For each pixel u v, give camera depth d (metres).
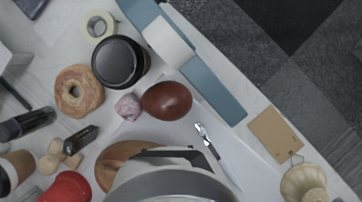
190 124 0.391
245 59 1.231
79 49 0.388
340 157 1.265
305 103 1.237
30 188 0.448
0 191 0.330
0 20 0.394
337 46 1.168
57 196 0.361
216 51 0.367
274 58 1.215
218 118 0.385
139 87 0.389
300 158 0.382
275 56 1.212
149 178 0.105
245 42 1.216
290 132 0.375
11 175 0.346
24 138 0.429
